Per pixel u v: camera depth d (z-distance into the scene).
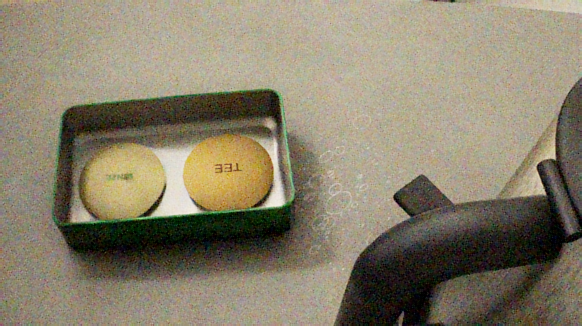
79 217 0.397
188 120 0.442
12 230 0.389
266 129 0.453
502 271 0.263
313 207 0.429
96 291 0.376
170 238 0.393
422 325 0.323
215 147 0.430
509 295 0.259
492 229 0.212
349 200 0.435
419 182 0.400
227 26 0.507
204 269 0.395
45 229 0.393
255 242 0.410
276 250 0.409
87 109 0.411
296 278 0.400
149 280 0.386
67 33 0.486
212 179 0.416
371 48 0.511
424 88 0.495
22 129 0.432
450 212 0.216
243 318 0.381
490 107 0.493
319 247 0.413
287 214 0.395
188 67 0.480
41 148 0.426
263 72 0.485
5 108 0.440
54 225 0.396
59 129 0.395
